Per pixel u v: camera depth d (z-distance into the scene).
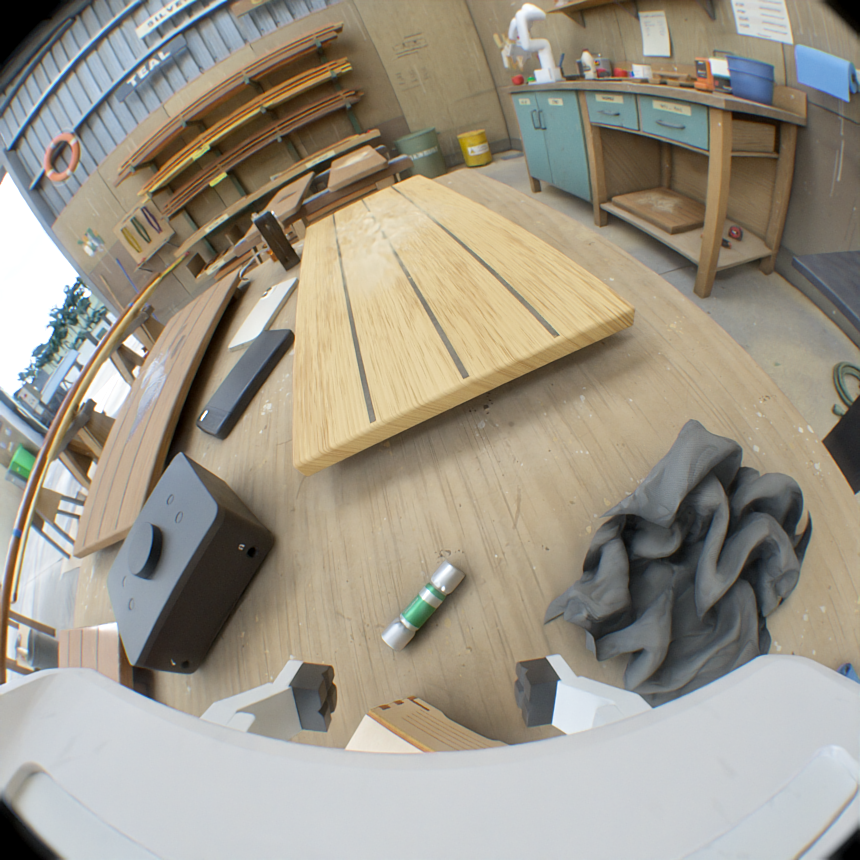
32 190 1.242
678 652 0.110
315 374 0.244
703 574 0.106
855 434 0.220
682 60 0.711
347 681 0.151
